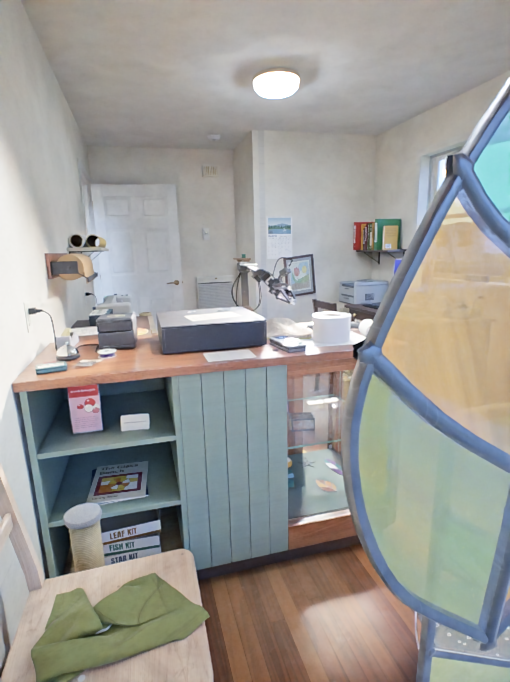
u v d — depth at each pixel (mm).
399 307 92
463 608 123
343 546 1843
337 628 1456
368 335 94
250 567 1737
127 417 1548
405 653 1360
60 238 2379
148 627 932
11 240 1427
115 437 1485
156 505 1526
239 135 4261
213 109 3453
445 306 99
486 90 3034
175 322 1628
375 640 1407
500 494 113
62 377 1324
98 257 4639
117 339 1665
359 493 99
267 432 1575
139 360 1506
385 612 1514
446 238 95
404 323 97
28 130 1826
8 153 1485
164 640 912
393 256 4105
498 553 120
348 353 1573
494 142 93
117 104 3273
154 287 4803
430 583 117
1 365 1218
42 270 1854
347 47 2446
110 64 2577
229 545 1633
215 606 1560
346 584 1644
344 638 1418
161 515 1930
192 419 1480
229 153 4865
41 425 1465
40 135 2075
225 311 1882
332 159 4338
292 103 3365
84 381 1341
